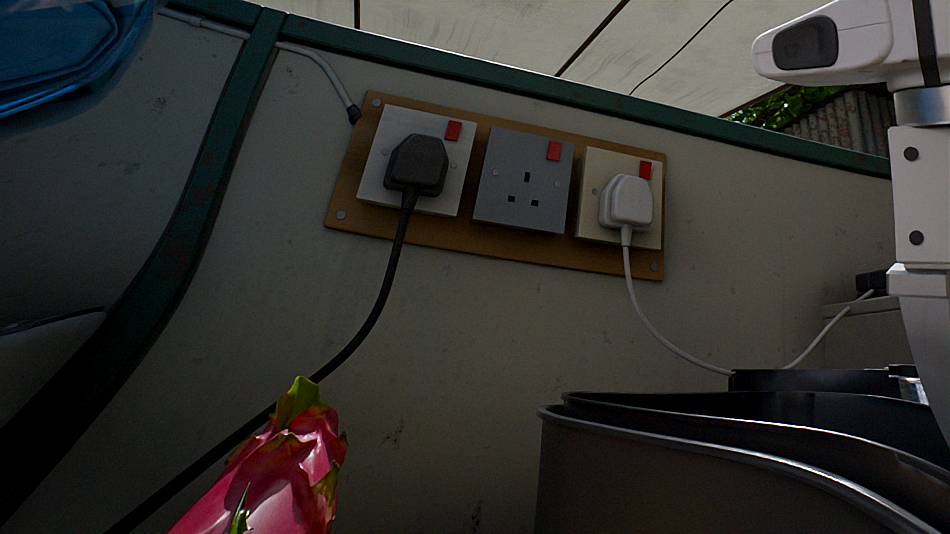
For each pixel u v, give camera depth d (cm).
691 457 19.5
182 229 40.2
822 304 59.1
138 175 41.4
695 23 278.2
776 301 57.3
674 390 48.9
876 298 50.4
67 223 39.1
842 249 63.8
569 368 46.9
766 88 344.8
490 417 42.4
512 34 311.7
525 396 44.3
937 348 21.0
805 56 24.7
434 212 46.0
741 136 65.7
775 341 54.9
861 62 22.8
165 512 35.3
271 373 38.5
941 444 33.0
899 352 45.5
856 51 23.0
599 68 344.3
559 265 50.6
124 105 43.4
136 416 36.2
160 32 47.5
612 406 24.2
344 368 40.4
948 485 15.4
